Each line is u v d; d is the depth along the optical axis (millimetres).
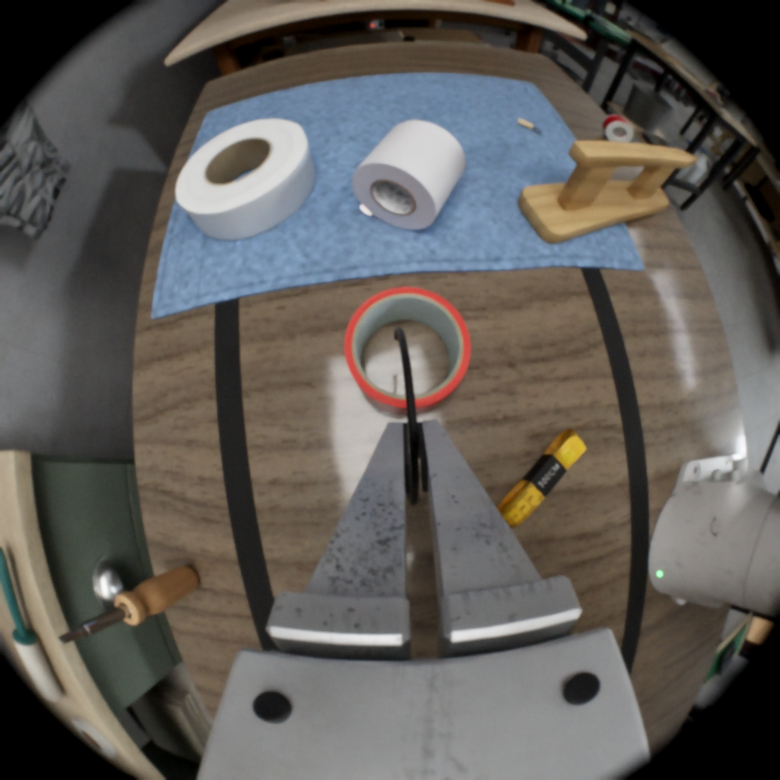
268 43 1712
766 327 1064
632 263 300
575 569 252
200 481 282
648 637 223
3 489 187
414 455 140
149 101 731
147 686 265
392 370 293
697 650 199
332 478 279
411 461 141
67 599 215
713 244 1175
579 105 366
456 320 248
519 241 307
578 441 248
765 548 97
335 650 51
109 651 238
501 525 78
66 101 320
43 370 481
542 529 262
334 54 411
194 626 254
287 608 56
